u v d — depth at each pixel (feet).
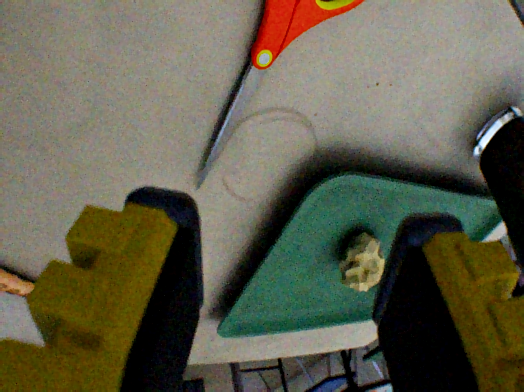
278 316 1.550
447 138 0.978
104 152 0.725
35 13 0.489
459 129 0.962
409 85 0.794
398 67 0.748
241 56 0.649
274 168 0.891
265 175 0.901
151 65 0.616
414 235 0.178
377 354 7.755
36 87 0.578
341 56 0.697
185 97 0.683
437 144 0.987
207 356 1.820
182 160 0.798
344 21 0.641
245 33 0.617
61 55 0.553
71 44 0.545
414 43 0.709
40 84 0.576
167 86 0.655
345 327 2.062
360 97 0.788
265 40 0.606
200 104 0.703
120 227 0.167
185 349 0.184
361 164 0.964
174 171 0.816
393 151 0.958
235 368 3.690
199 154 0.798
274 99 0.738
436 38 0.709
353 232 1.199
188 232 0.178
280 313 1.549
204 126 0.745
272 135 0.810
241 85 0.677
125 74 0.614
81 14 0.516
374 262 1.151
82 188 0.780
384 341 0.197
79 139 0.685
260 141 0.814
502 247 0.165
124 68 0.605
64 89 0.599
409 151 0.977
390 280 0.196
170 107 0.690
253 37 0.626
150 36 0.577
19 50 0.521
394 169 1.021
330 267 1.351
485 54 0.770
